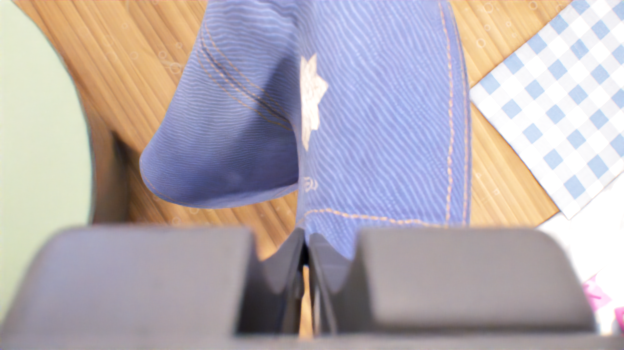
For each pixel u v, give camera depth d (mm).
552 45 398
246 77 186
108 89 367
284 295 84
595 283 390
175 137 242
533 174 393
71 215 220
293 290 95
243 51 174
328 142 140
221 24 172
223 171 252
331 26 130
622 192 399
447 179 133
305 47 142
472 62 395
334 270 99
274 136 223
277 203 373
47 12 367
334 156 139
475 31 397
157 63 372
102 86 367
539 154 391
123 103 367
